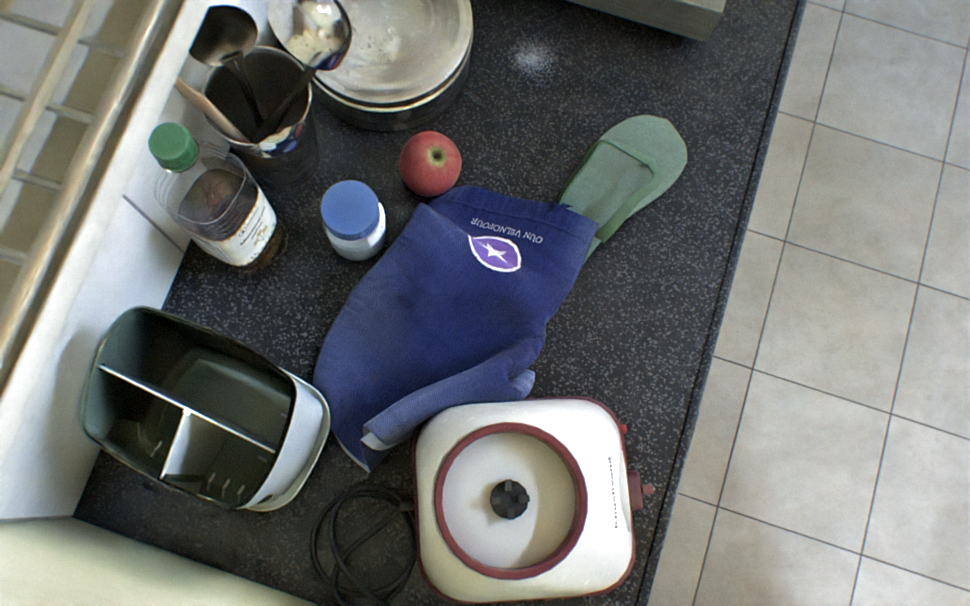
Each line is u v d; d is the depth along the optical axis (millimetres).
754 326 1731
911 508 1651
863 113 1846
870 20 1901
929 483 1663
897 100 1855
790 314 1738
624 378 874
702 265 903
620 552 716
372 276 851
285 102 818
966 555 1632
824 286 1753
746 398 1696
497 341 873
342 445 843
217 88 802
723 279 898
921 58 1880
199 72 790
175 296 886
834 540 1635
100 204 248
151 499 838
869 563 1626
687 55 961
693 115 944
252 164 836
